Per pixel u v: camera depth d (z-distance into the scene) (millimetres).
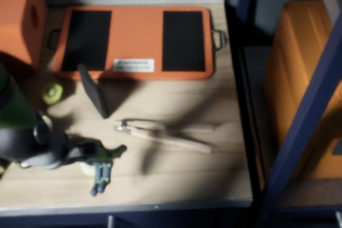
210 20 1153
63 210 862
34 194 857
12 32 922
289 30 937
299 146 727
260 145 1105
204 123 962
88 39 1084
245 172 893
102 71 1028
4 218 914
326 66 552
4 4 956
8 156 549
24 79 1025
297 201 1018
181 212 933
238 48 1313
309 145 894
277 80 1051
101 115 955
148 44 1082
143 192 863
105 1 1167
